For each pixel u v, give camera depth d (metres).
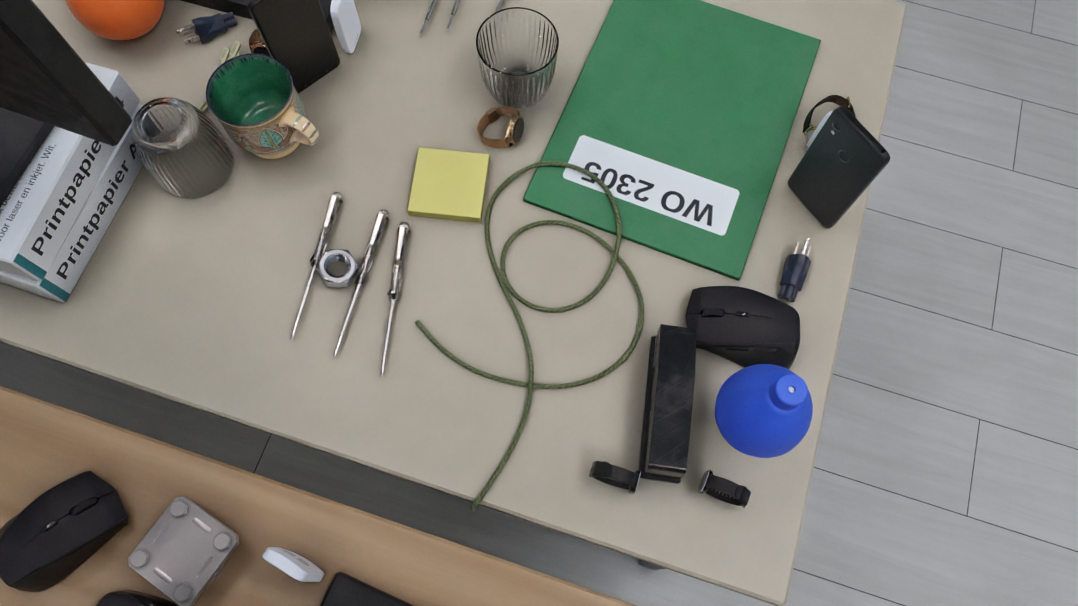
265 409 0.756
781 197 0.840
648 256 0.815
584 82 0.879
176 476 0.733
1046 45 1.810
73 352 0.773
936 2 1.848
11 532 0.678
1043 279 1.612
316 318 0.788
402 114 0.869
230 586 0.701
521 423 0.749
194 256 0.809
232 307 0.790
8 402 0.755
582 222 0.825
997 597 1.402
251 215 0.825
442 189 0.825
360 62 0.892
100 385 1.514
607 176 0.839
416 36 0.905
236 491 0.729
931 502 1.457
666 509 0.728
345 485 1.455
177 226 0.820
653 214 0.825
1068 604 1.400
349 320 0.787
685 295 0.801
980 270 1.617
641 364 0.775
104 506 0.700
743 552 0.716
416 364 0.773
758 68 0.888
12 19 0.482
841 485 1.466
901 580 1.410
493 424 0.753
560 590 0.703
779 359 0.757
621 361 0.771
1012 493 1.464
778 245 0.821
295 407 0.757
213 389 0.762
